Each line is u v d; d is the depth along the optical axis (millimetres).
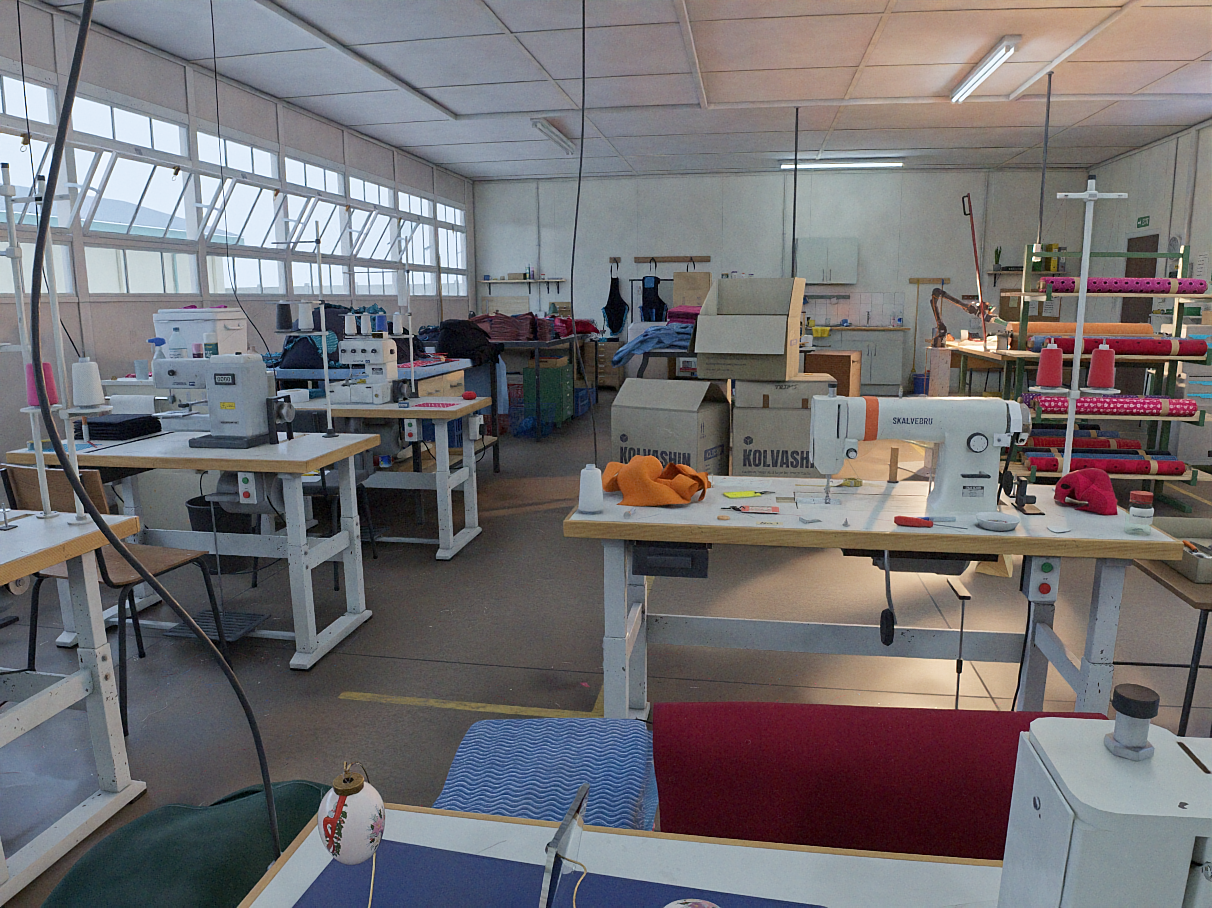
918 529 1785
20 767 2169
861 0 4662
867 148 9325
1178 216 8098
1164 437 5050
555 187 11585
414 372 4455
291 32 5137
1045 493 2106
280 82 6314
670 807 877
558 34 5297
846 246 10793
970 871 704
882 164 9966
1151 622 3134
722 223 11299
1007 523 1747
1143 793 382
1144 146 8789
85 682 1901
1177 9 4603
